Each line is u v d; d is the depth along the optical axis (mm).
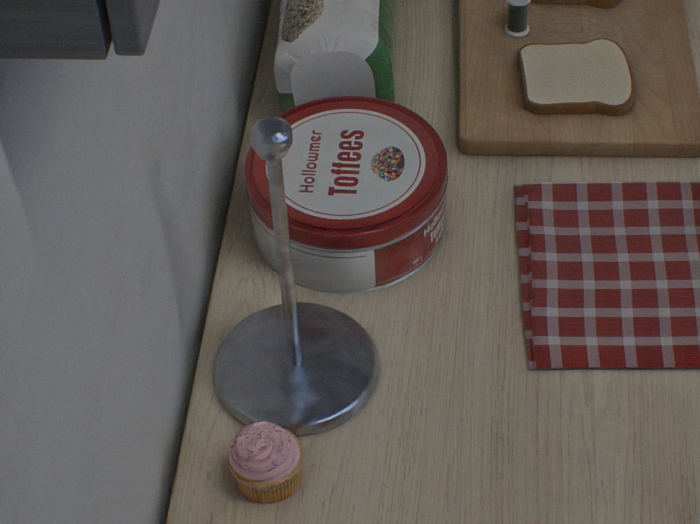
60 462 942
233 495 1236
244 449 1201
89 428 1011
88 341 1002
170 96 1230
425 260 1402
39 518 898
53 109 900
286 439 1213
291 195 1365
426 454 1258
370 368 1308
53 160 905
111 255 1057
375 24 1476
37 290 882
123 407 1107
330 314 1352
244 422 1282
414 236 1364
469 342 1339
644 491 1223
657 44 1581
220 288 1395
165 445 1260
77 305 972
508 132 1494
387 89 1496
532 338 1335
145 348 1174
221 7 1442
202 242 1395
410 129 1419
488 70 1560
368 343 1327
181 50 1266
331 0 1485
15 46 745
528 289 1375
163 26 1192
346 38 1451
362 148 1404
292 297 1248
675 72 1549
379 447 1265
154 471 1220
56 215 916
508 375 1312
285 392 1292
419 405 1293
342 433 1276
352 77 1482
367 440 1270
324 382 1298
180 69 1265
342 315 1351
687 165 1484
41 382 896
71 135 942
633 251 1399
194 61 1323
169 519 1222
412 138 1411
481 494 1228
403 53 1619
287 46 1464
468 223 1440
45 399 905
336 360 1314
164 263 1233
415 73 1595
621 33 1595
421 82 1584
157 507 1235
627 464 1242
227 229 1447
